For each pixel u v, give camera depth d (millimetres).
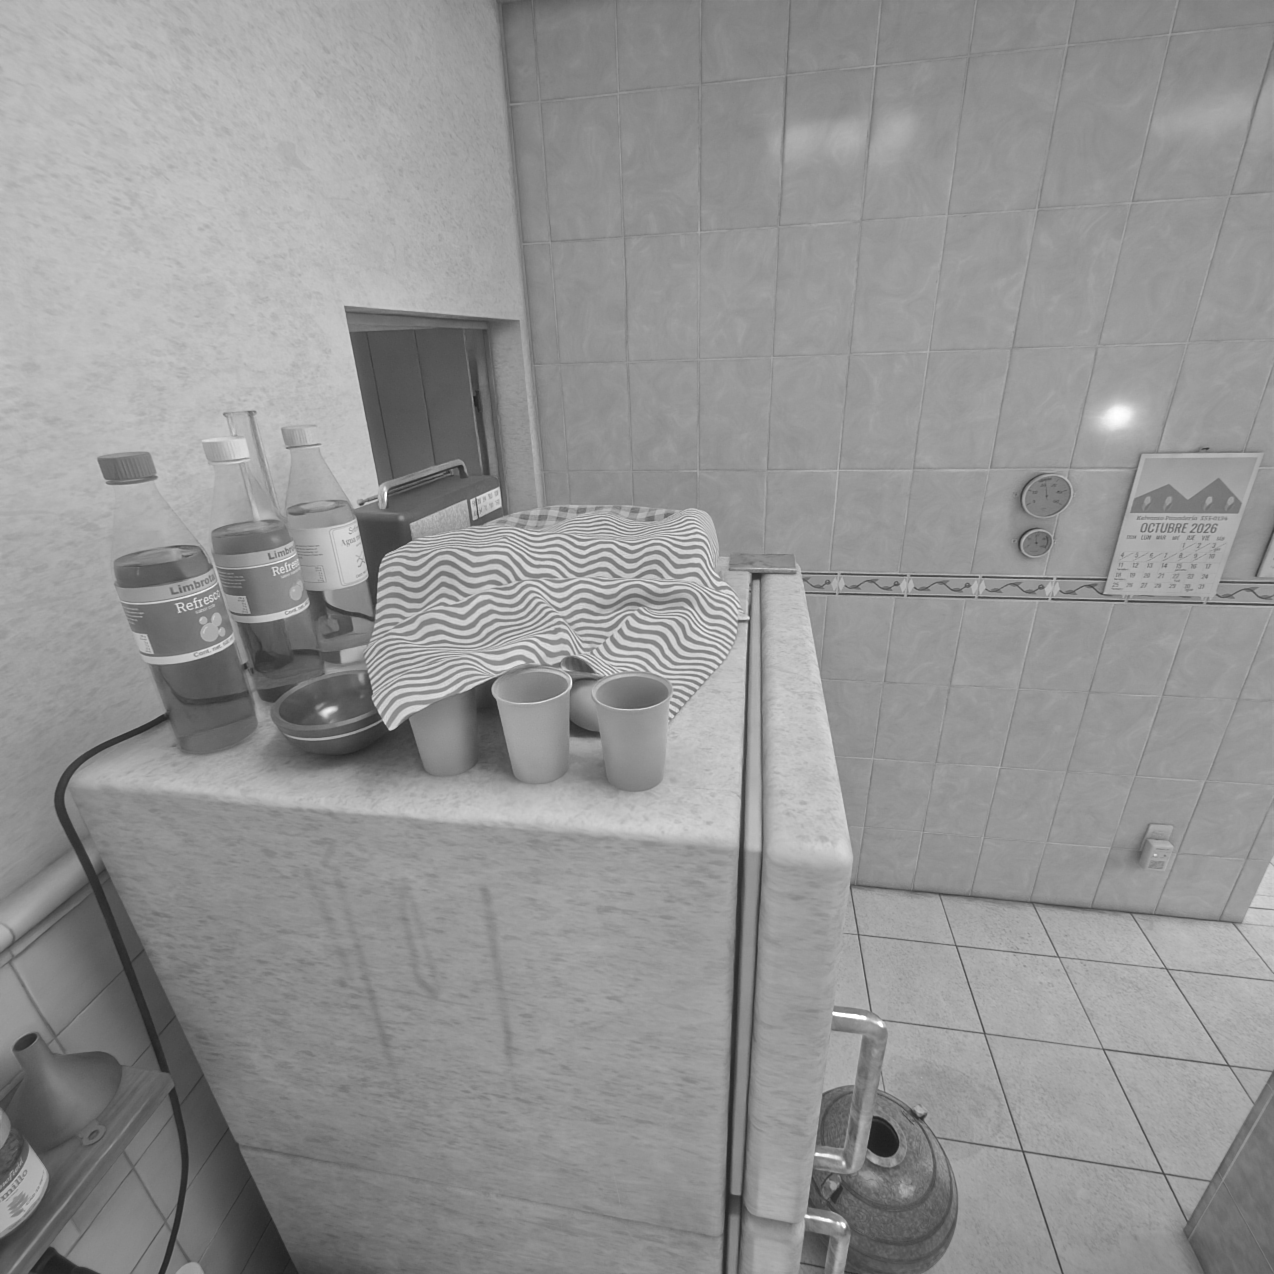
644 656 675
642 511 939
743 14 1521
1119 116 1481
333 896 528
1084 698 2045
